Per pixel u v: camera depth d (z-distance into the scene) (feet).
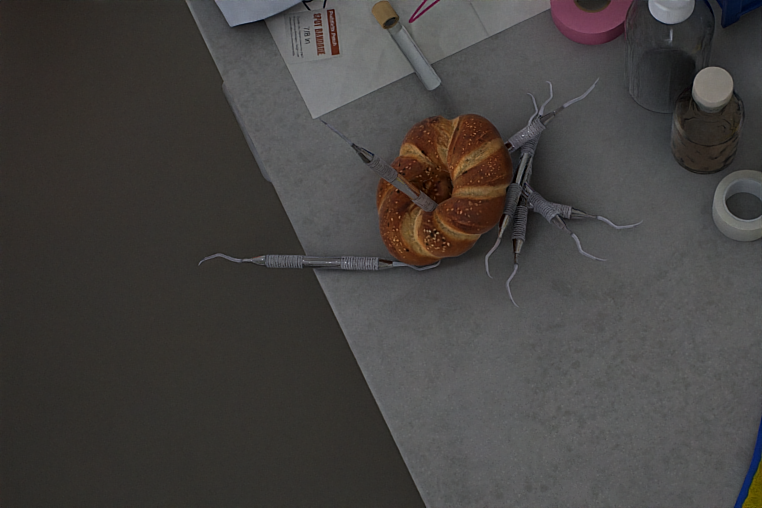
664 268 3.340
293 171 3.482
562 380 3.270
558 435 3.229
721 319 3.291
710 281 3.322
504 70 3.532
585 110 3.483
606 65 3.518
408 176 3.307
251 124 3.530
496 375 3.284
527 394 3.264
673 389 3.246
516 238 3.304
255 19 3.571
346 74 3.556
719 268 3.331
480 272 3.367
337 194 3.455
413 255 3.276
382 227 3.304
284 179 3.477
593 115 3.477
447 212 3.219
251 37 3.608
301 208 3.449
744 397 3.229
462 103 3.511
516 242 3.301
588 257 3.361
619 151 3.442
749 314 3.290
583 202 3.406
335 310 3.362
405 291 3.364
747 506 3.143
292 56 3.579
